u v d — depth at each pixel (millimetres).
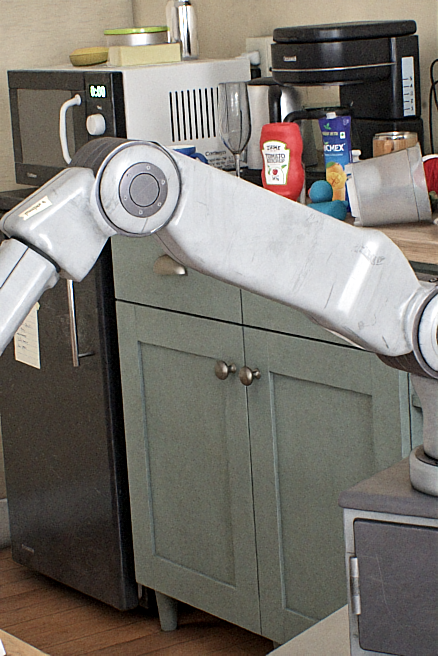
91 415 3761
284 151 3166
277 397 3240
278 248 1385
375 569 1530
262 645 3634
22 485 4063
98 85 3686
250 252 1373
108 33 3944
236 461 3364
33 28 4279
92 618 3850
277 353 3206
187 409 3489
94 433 3762
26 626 3827
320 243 1403
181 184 1338
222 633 3714
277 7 3951
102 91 3676
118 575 3775
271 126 3167
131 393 3633
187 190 1340
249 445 3323
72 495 3881
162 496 3613
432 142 3389
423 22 3577
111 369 3699
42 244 1291
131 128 3683
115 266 3609
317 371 3118
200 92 3761
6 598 4010
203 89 3764
